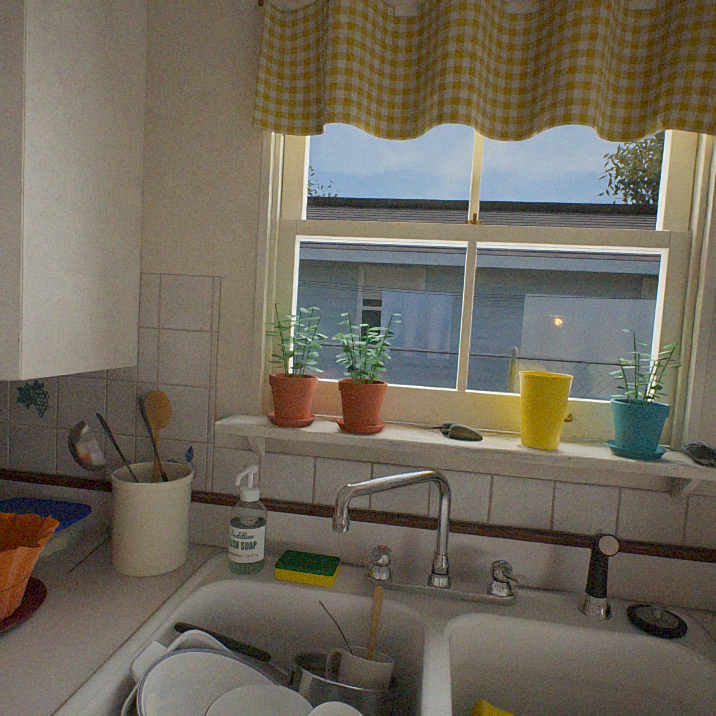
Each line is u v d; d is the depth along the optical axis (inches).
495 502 38.08
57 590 33.20
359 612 33.82
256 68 39.01
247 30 38.94
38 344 31.27
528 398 34.62
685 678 30.26
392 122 37.67
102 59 35.12
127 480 38.43
